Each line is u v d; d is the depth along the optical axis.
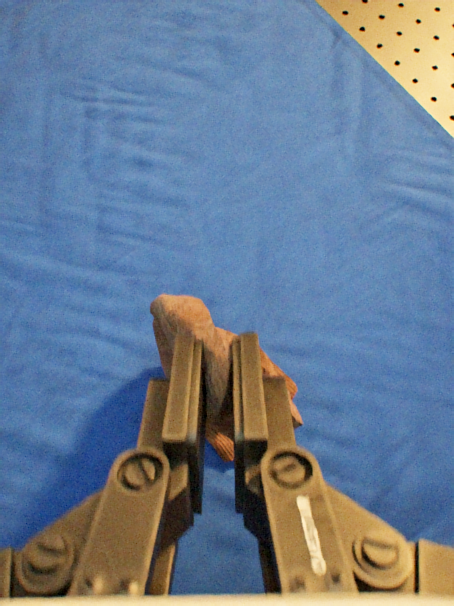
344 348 0.370
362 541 0.088
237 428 0.104
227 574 0.328
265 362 0.149
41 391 0.365
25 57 0.451
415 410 0.357
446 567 0.086
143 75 0.443
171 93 0.437
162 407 0.119
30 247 0.398
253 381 0.115
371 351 0.369
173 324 0.150
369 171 0.412
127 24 0.460
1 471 0.349
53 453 0.352
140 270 0.390
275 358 0.369
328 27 0.455
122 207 0.406
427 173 0.410
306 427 0.355
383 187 0.407
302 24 0.456
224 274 0.388
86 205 0.407
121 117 0.431
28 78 0.445
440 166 0.412
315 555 0.081
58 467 0.350
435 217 0.399
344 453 0.349
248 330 0.375
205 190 0.409
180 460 0.104
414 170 0.411
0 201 0.410
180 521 0.103
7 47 0.455
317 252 0.392
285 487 0.095
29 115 0.433
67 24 0.461
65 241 0.399
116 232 0.400
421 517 0.336
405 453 0.348
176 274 0.389
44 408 0.361
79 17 0.464
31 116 0.433
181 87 0.439
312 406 0.359
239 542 0.334
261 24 0.457
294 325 0.376
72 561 0.085
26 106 0.436
